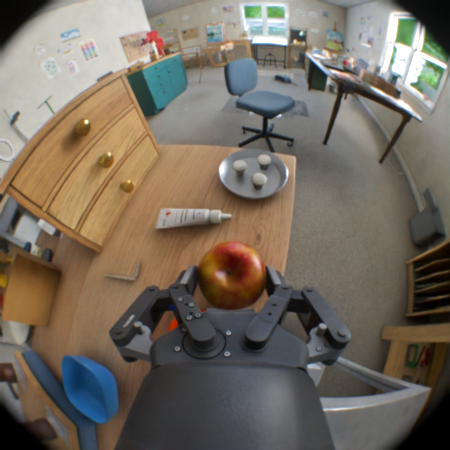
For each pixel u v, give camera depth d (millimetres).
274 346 67
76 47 706
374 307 729
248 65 964
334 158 1334
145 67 1493
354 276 859
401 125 771
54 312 193
